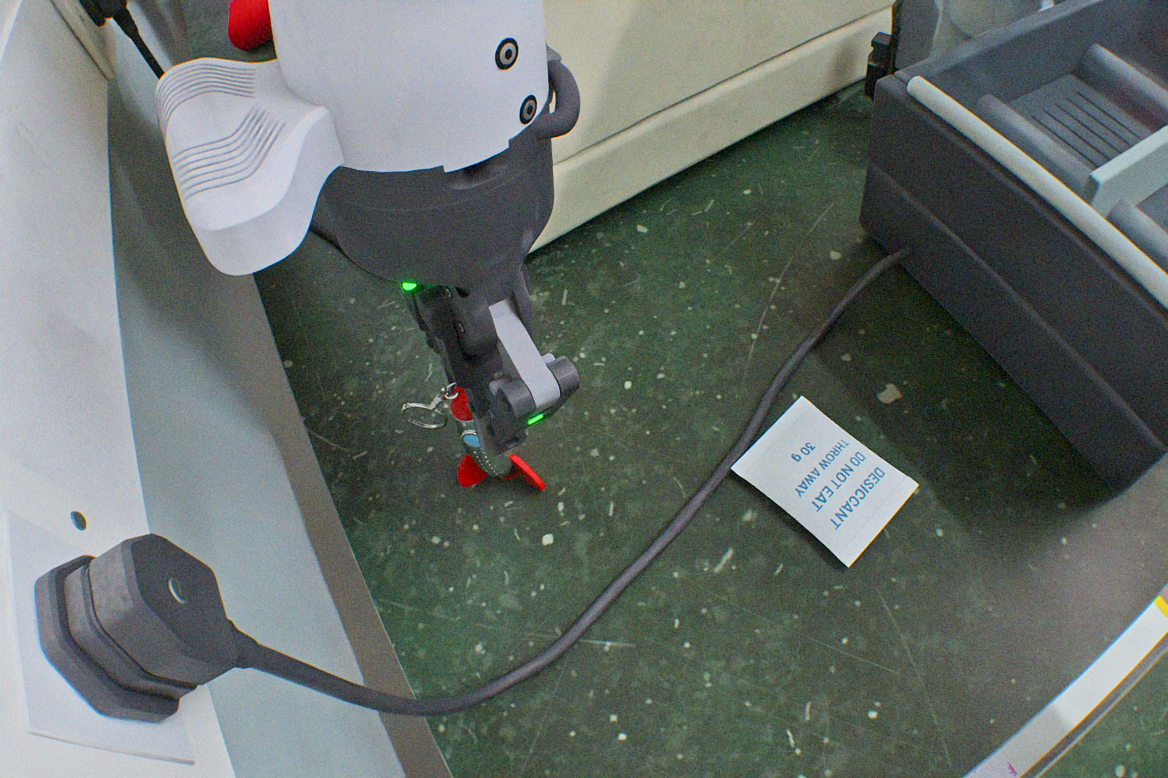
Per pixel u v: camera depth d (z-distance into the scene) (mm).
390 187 186
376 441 406
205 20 809
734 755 283
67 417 181
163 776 126
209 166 156
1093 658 267
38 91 263
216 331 486
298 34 156
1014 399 343
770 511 340
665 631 319
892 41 414
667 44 372
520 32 170
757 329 398
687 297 419
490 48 164
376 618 478
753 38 398
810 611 311
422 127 171
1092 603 280
